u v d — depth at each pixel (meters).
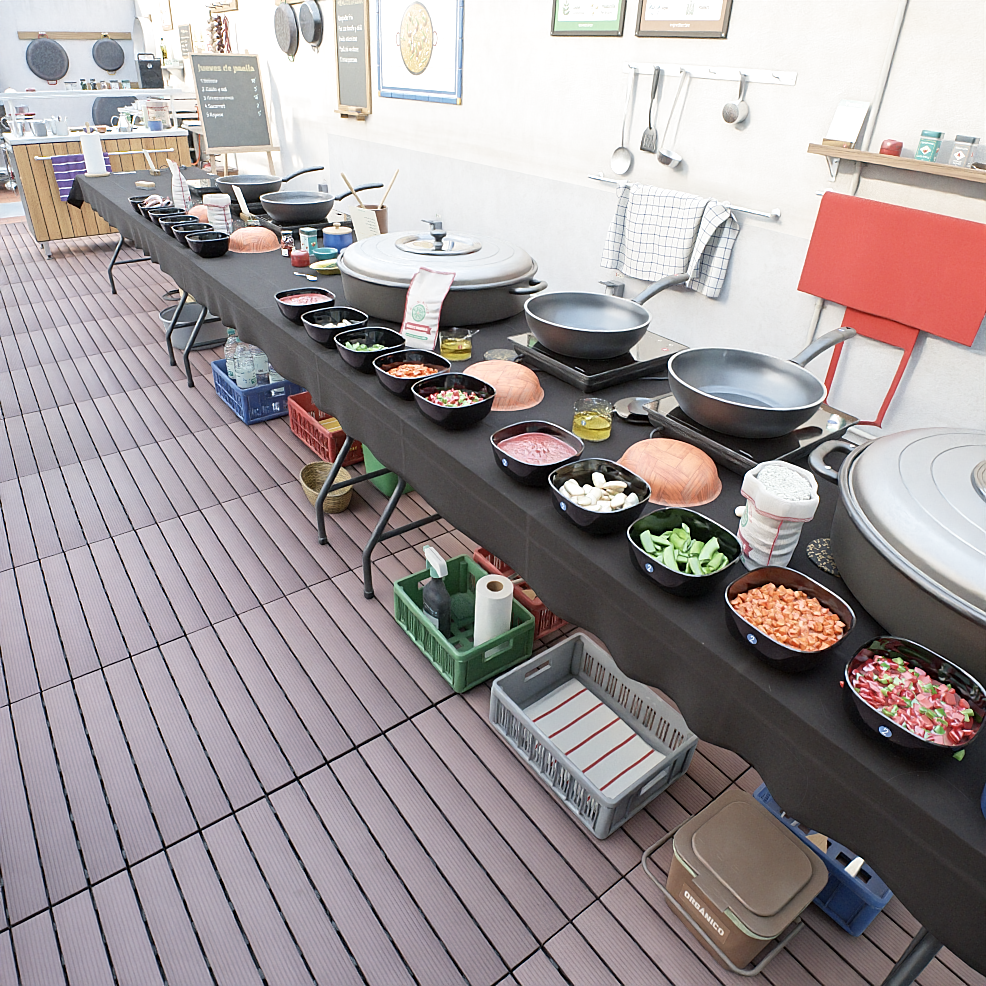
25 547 2.127
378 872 1.328
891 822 0.723
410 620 1.853
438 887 1.309
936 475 0.939
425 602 1.833
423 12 3.729
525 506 1.135
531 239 3.616
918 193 2.072
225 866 1.317
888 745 0.715
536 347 1.601
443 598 1.791
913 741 0.683
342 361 1.631
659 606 0.938
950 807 0.684
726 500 1.182
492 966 1.190
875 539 0.862
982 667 0.767
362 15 4.217
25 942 1.160
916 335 2.172
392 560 2.175
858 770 0.737
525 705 1.692
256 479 2.544
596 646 1.689
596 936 1.242
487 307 1.832
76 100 8.353
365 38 4.255
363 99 4.510
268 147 5.738
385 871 1.330
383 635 1.891
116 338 3.719
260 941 1.202
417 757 1.562
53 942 1.166
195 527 2.270
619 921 1.269
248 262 2.378
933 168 1.909
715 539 0.982
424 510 2.434
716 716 0.902
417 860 1.353
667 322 3.055
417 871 1.334
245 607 1.956
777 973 1.192
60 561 2.079
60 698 1.637
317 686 1.724
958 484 0.917
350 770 1.523
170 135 5.181
